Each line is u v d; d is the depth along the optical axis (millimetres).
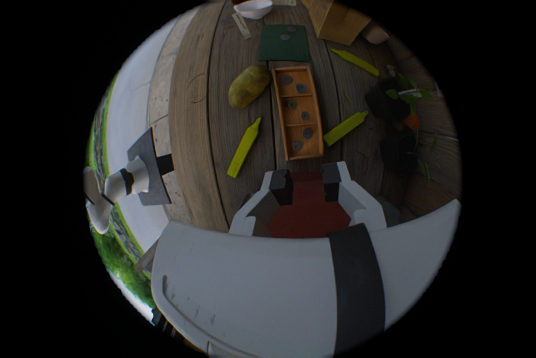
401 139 160
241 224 59
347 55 156
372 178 259
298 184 251
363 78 181
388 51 109
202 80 208
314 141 239
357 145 239
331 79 196
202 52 175
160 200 416
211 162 273
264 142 253
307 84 202
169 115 237
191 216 332
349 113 218
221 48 176
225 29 145
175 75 196
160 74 797
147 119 1024
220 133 251
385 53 120
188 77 202
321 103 218
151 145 337
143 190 403
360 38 122
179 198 1353
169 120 242
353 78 187
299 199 192
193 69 194
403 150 165
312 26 135
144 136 325
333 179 61
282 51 177
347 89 200
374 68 154
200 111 235
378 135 224
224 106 232
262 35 159
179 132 252
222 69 200
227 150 263
